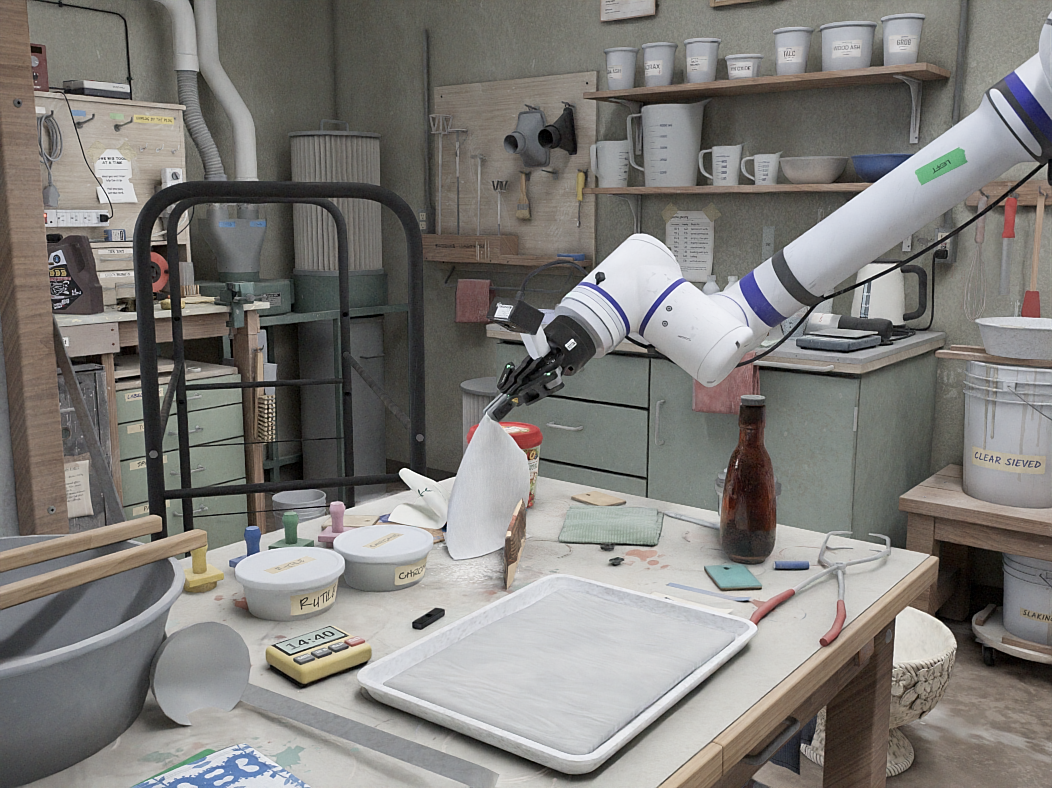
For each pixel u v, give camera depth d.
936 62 2.990
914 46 2.895
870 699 1.301
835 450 2.632
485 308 4.043
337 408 4.118
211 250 4.142
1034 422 2.602
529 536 1.387
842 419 2.609
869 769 1.315
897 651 2.416
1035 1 2.814
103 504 2.989
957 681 2.687
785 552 1.330
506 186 4.010
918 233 3.085
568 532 1.387
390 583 1.187
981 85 2.924
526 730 0.846
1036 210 2.880
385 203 1.861
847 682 1.234
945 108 2.991
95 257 3.189
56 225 3.170
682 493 2.934
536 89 3.859
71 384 1.079
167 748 0.845
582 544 1.361
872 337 2.708
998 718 2.493
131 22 3.772
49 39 3.544
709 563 1.288
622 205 3.714
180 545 0.971
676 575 1.245
